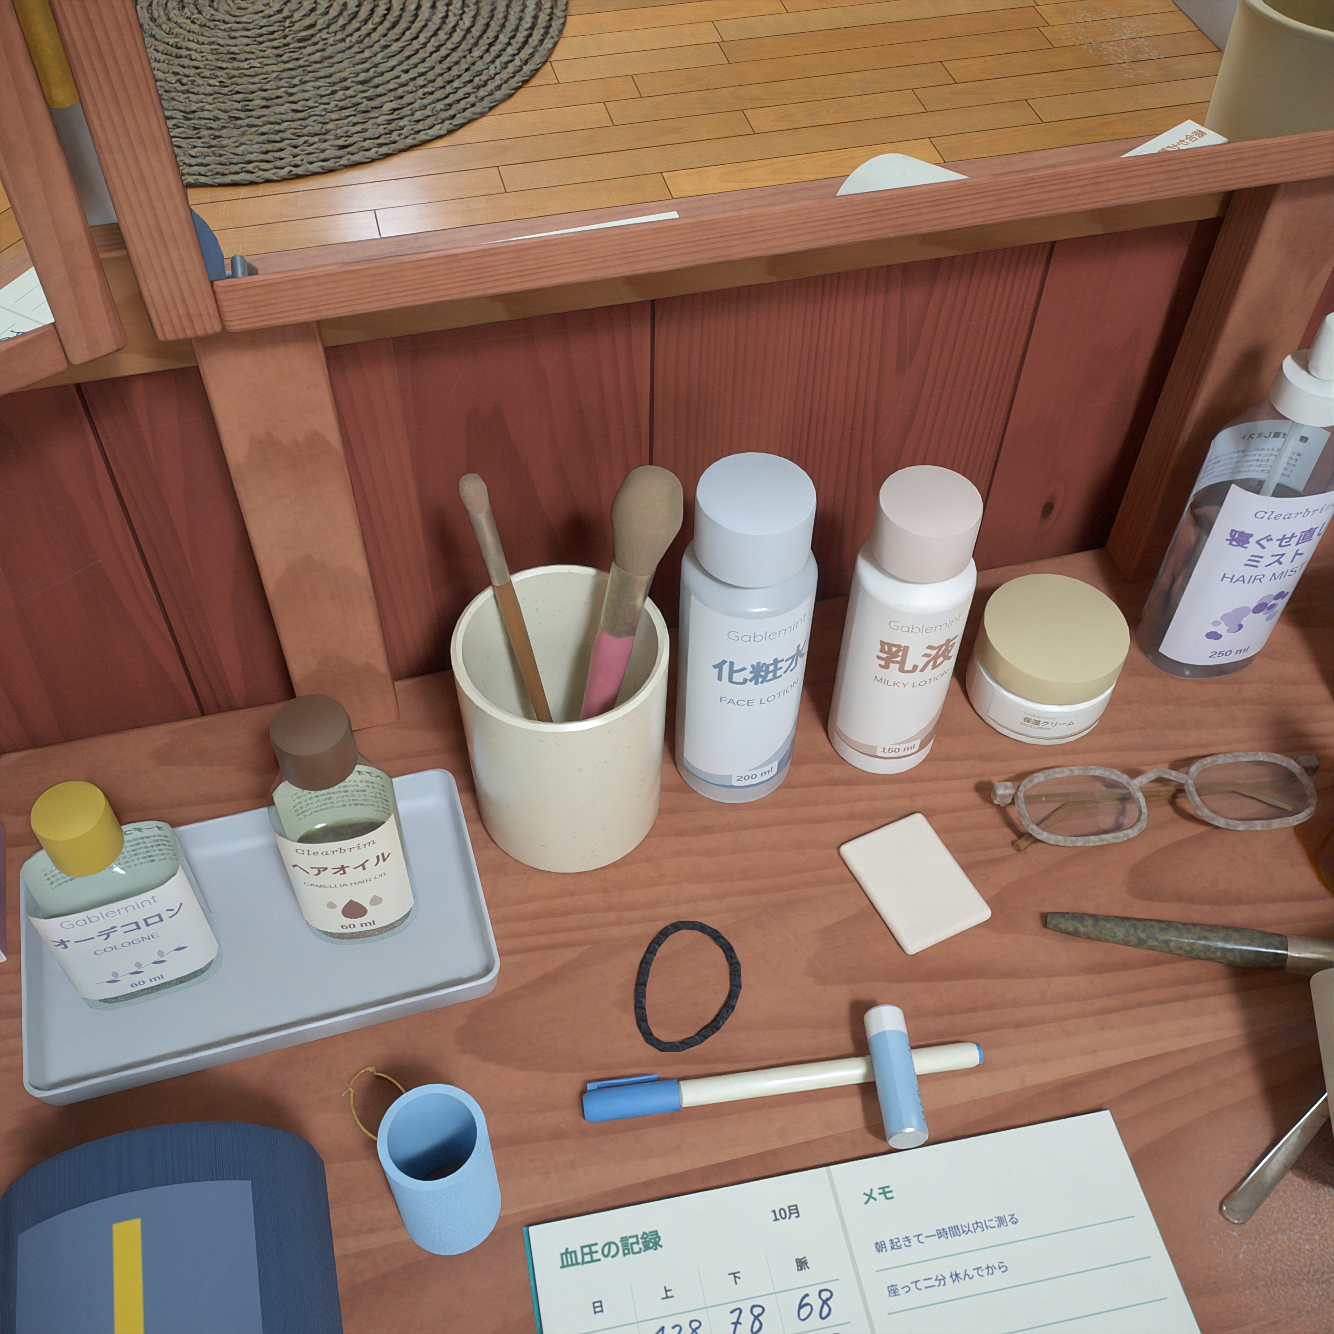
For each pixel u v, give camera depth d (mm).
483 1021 540
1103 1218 492
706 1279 477
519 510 603
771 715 558
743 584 502
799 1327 468
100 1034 532
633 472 496
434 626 644
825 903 574
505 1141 511
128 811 596
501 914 568
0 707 613
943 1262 482
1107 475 685
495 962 535
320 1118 515
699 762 587
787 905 573
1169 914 574
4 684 604
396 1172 441
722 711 553
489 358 539
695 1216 490
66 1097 507
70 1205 400
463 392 548
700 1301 473
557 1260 480
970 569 541
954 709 637
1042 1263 482
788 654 533
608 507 615
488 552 524
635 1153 509
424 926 562
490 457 577
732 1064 530
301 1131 512
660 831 594
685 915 569
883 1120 498
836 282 554
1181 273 597
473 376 544
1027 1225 490
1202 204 558
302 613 560
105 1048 528
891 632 543
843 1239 486
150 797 600
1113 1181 500
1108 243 574
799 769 615
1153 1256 484
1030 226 544
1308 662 658
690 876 581
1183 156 471
